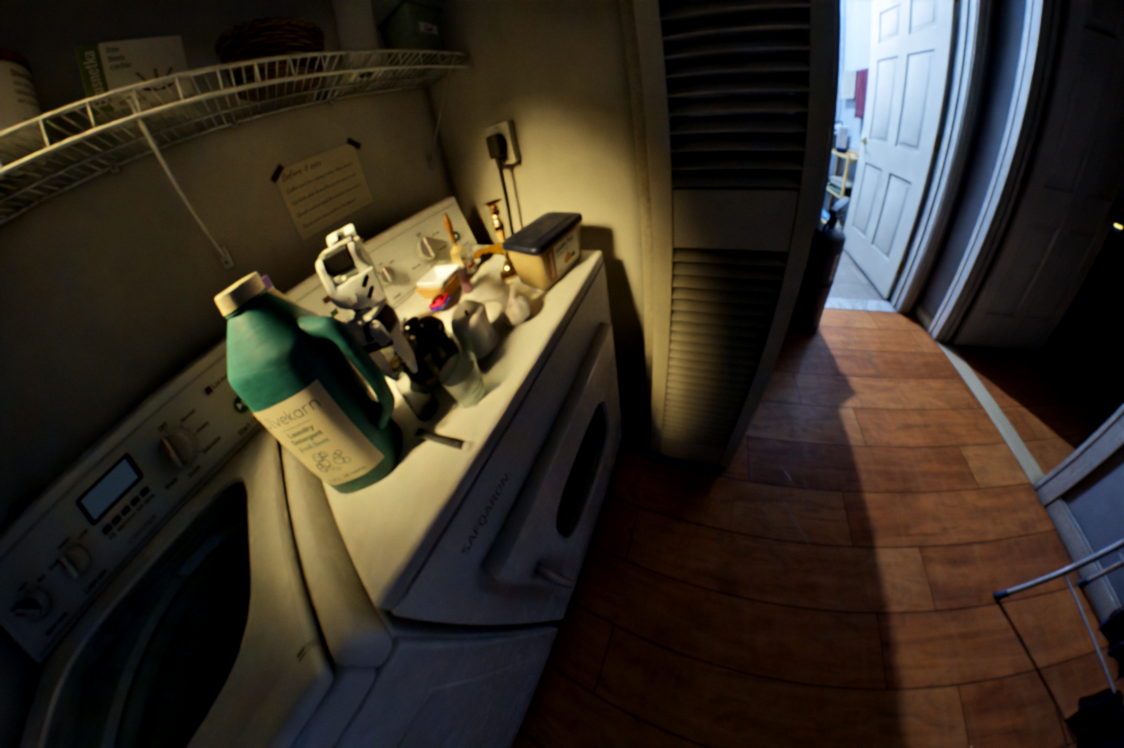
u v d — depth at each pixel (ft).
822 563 1.388
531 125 2.288
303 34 0.934
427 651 0.452
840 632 0.833
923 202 2.951
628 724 0.842
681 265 1.816
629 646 1.397
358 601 0.405
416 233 2.232
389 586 0.423
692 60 1.341
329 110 1.626
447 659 0.512
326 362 0.590
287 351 0.464
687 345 2.085
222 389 0.674
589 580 1.990
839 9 2.237
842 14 4.674
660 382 2.392
